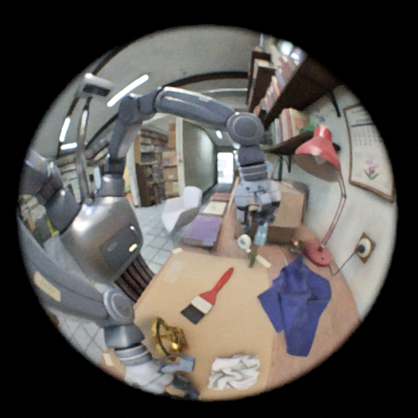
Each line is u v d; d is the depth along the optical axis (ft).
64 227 0.424
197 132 9.689
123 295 0.376
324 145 0.339
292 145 1.369
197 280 0.949
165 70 1.920
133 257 1.273
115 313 0.221
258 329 0.429
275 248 1.292
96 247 0.690
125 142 0.823
